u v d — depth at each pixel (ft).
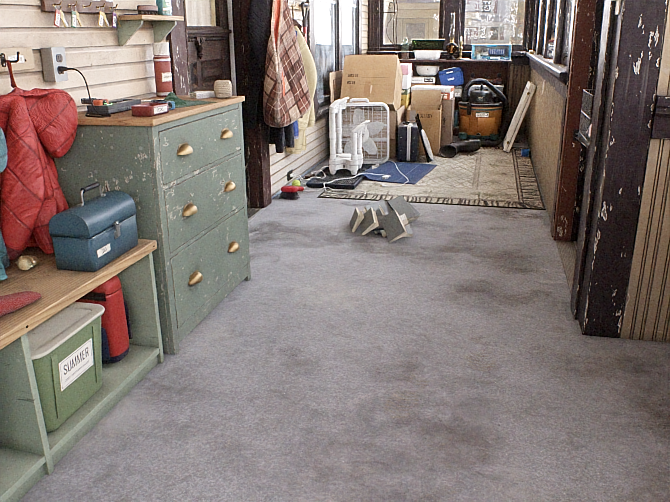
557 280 9.679
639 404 6.411
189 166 7.547
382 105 17.528
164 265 7.159
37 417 5.239
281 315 8.577
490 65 23.124
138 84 8.732
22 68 6.391
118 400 6.549
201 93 8.686
